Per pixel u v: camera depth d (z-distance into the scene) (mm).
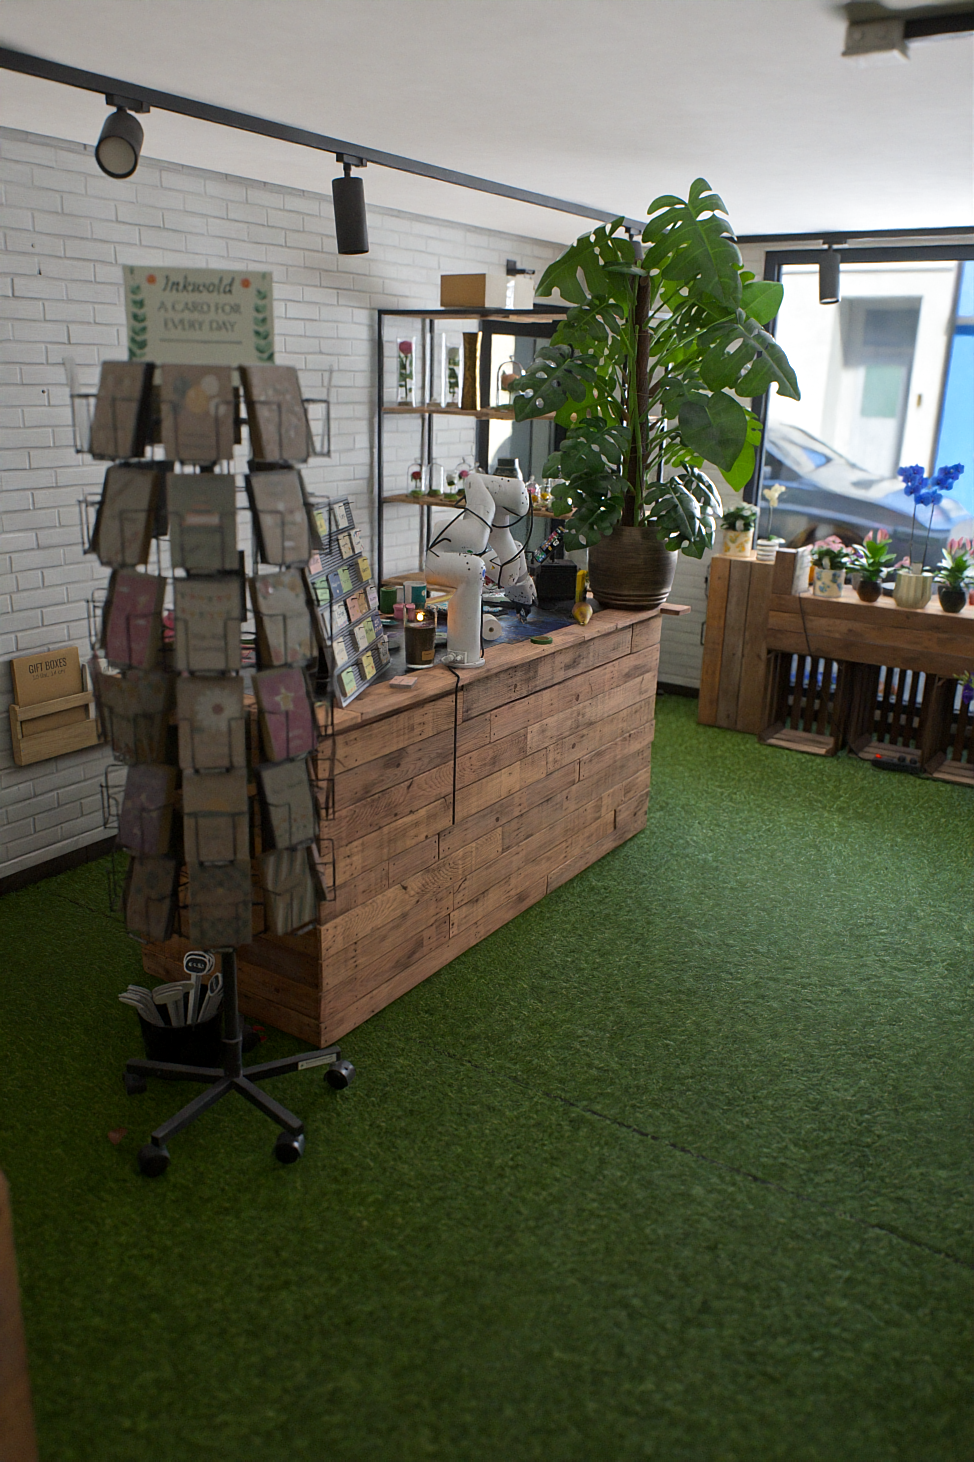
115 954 3504
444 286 4684
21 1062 2951
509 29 2264
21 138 3416
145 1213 2428
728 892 4022
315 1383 2035
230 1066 2708
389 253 4876
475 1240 2395
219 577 2215
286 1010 3065
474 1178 2564
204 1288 2240
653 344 4189
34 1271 2282
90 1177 2549
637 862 4263
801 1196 2548
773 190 4109
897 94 2692
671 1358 2122
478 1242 2377
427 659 3257
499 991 3354
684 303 4064
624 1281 2299
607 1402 2015
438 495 5082
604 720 4065
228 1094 2851
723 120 3012
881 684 6365
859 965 3539
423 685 3093
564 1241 2400
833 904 3958
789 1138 2736
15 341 3521
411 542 5390
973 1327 2212
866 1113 2837
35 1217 2426
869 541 5164
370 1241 2368
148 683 2287
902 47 2164
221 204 4080
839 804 4917
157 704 2273
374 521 5134
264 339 2258
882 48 2140
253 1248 2339
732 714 5837
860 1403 2041
